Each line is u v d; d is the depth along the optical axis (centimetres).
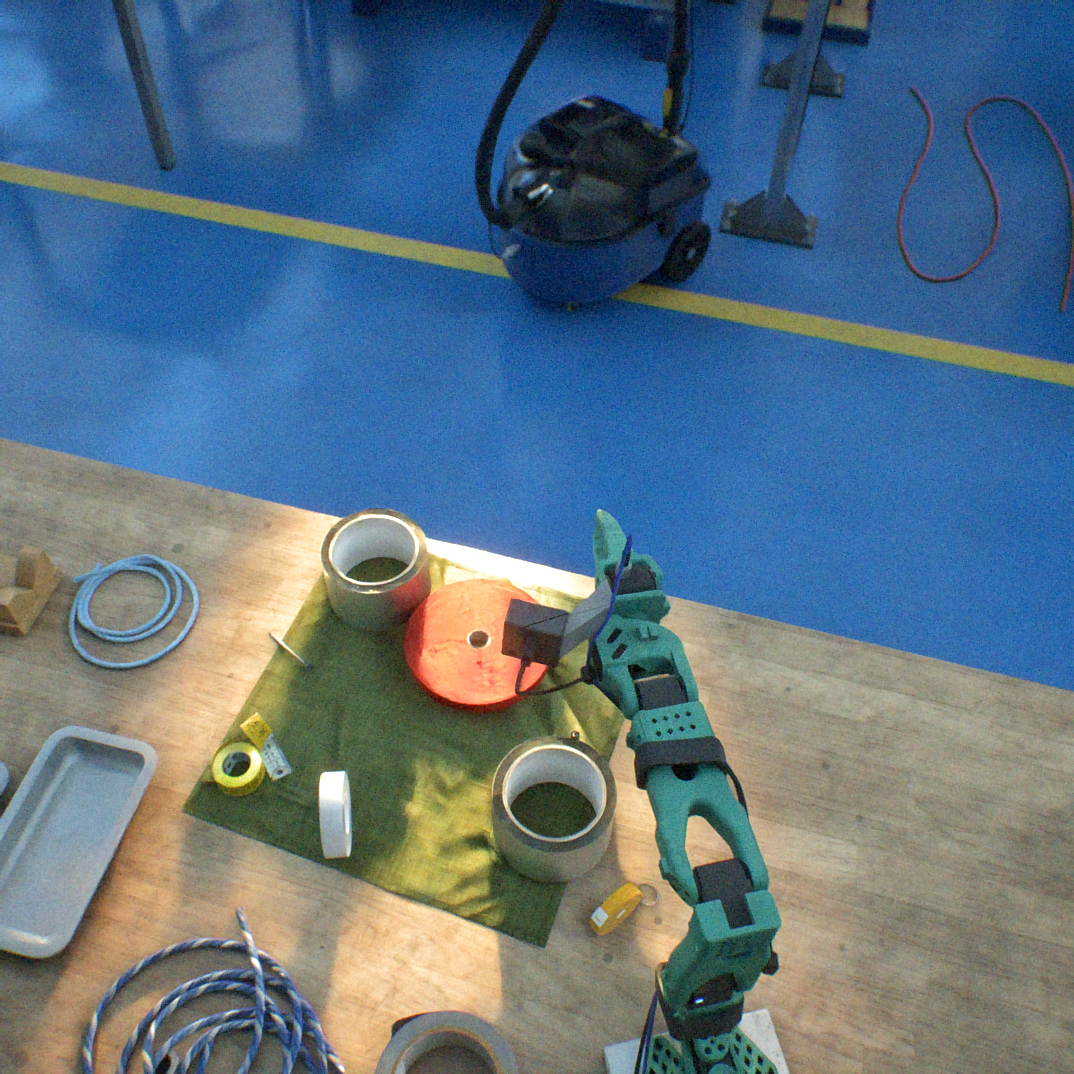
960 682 107.4
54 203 305.3
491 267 289.5
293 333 272.7
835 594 224.7
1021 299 283.5
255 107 336.9
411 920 92.4
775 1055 84.6
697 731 73.6
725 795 71.7
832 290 285.0
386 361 266.7
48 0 378.0
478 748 102.3
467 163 319.3
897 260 293.0
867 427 254.3
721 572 227.9
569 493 240.9
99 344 269.5
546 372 264.8
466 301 280.9
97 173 314.5
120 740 99.8
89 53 356.1
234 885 94.1
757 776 100.9
